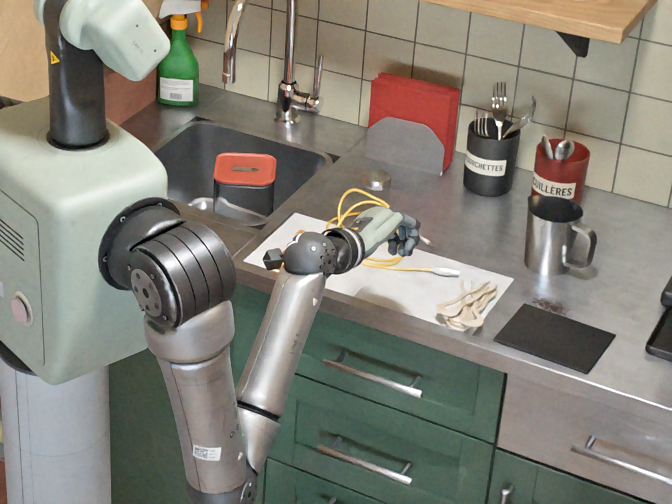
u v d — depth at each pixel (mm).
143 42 1720
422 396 2316
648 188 2557
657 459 2128
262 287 2364
